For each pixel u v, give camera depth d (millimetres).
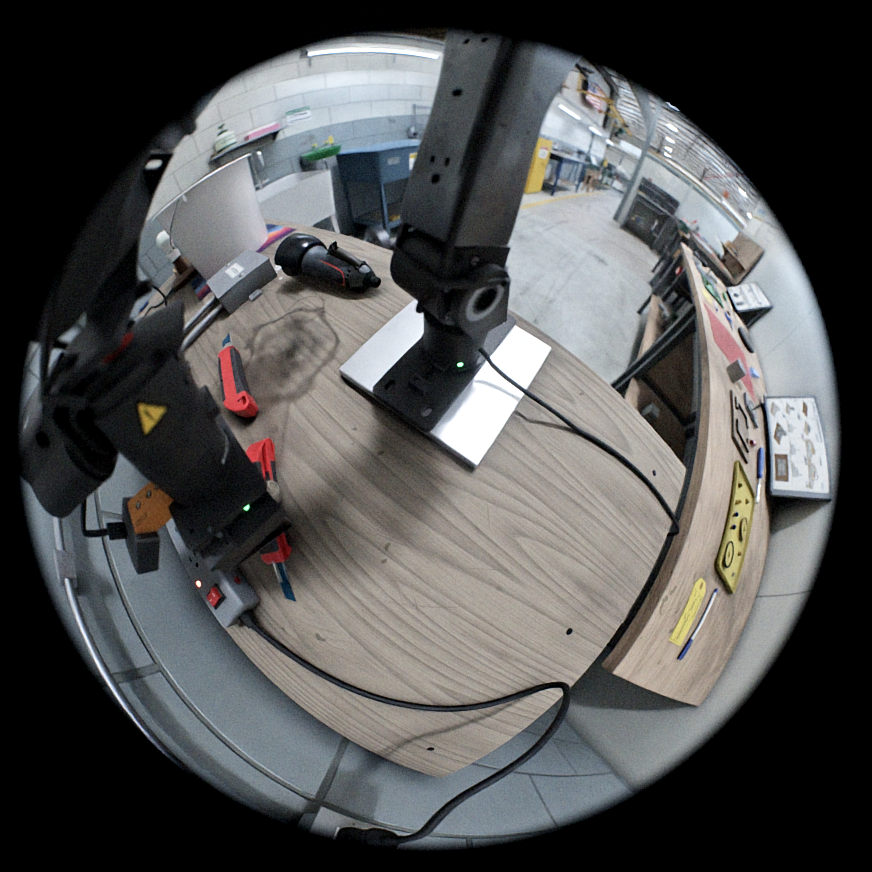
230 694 106
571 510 233
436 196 94
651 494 236
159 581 147
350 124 789
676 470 245
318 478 242
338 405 268
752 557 185
